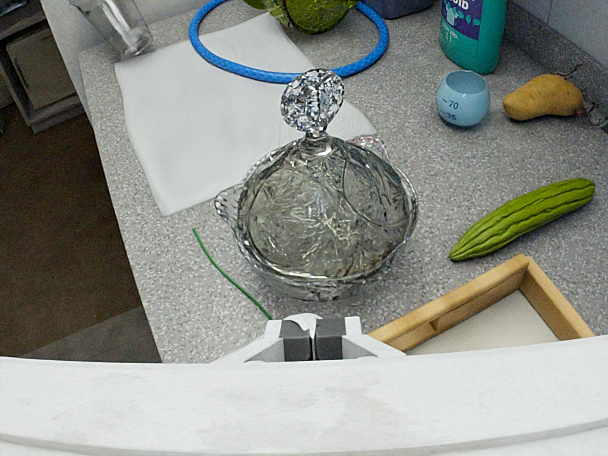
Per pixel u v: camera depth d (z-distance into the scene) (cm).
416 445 9.0
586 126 59.6
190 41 77.9
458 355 12.2
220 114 65.4
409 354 40.2
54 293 158.8
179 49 76.7
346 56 71.7
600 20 55.1
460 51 66.2
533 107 57.4
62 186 190.3
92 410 10.5
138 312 152.4
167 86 70.6
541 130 59.5
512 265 39.4
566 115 59.4
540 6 64.1
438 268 48.5
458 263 48.6
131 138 64.0
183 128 64.4
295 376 11.7
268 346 15.2
